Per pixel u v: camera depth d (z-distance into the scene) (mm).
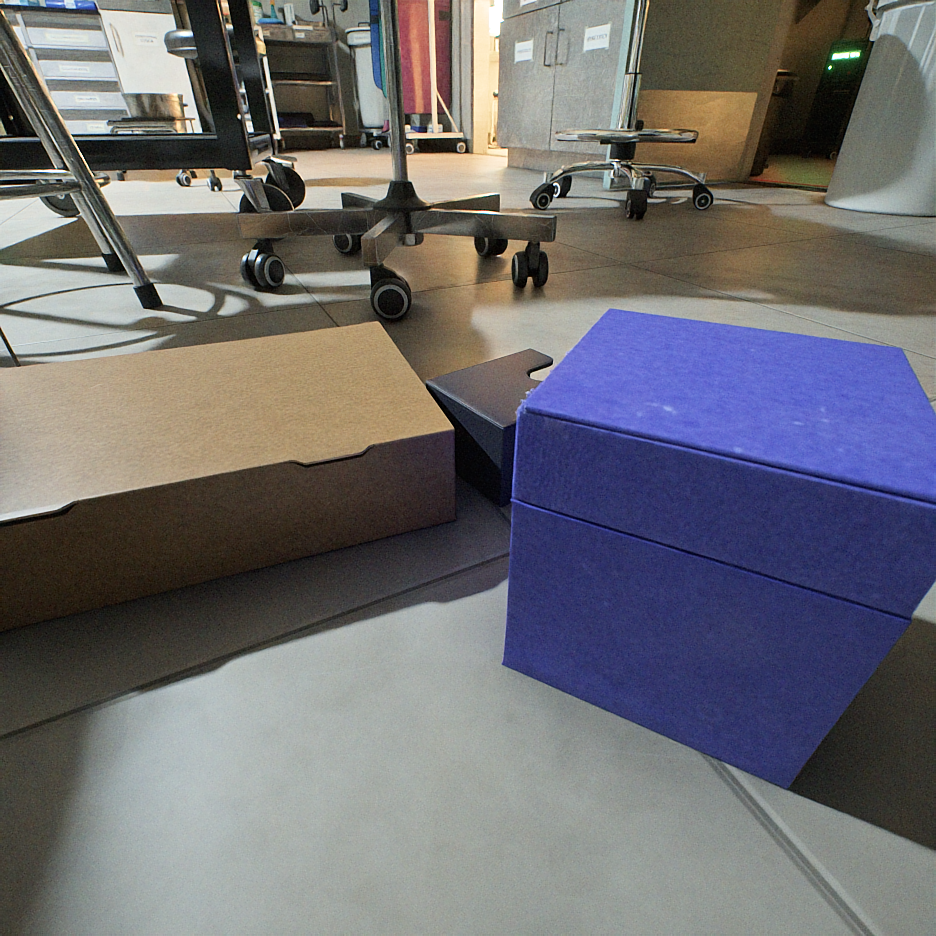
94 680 260
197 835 204
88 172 682
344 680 260
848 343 232
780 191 2001
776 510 159
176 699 252
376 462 313
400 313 708
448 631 285
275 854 199
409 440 313
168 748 232
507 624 250
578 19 2200
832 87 3379
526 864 196
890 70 1408
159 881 192
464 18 3787
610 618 216
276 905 186
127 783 220
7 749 232
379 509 333
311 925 181
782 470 153
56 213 1479
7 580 270
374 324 479
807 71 3767
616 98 1851
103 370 397
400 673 264
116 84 3685
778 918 183
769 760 214
